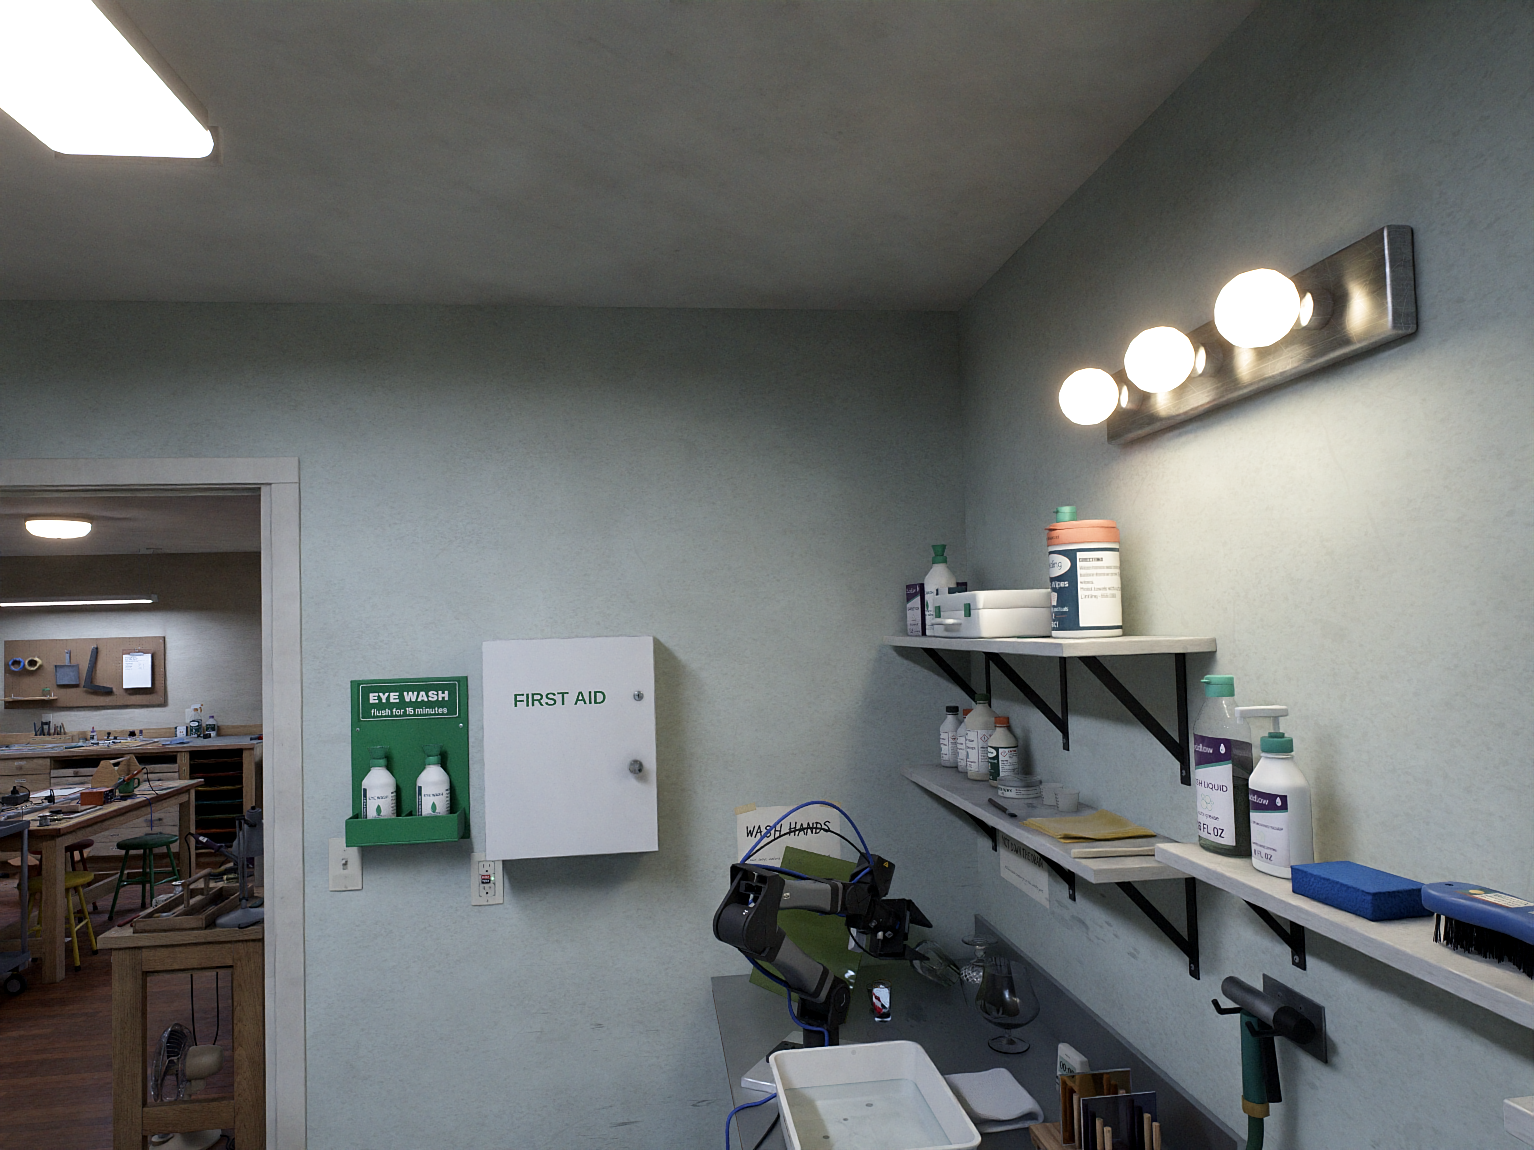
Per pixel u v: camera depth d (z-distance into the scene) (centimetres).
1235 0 118.5
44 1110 354.1
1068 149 155.1
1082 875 131.2
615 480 222.8
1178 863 118.4
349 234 179.8
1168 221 141.0
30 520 551.3
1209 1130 133.3
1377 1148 104.4
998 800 178.0
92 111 121.3
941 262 202.6
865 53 127.3
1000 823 161.3
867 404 231.0
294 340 215.4
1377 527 102.3
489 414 219.9
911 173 161.9
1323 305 103.5
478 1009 214.2
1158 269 144.0
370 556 215.4
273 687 210.4
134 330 211.3
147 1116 312.1
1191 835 138.8
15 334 208.3
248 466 211.7
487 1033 214.2
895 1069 156.9
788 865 220.8
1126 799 157.5
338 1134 209.5
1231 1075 130.6
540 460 220.9
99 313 210.6
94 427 209.5
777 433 228.0
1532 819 85.2
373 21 117.8
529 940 216.2
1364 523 104.1
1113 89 137.8
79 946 545.6
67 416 208.9
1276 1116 121.3
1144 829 145.6
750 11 117.9
